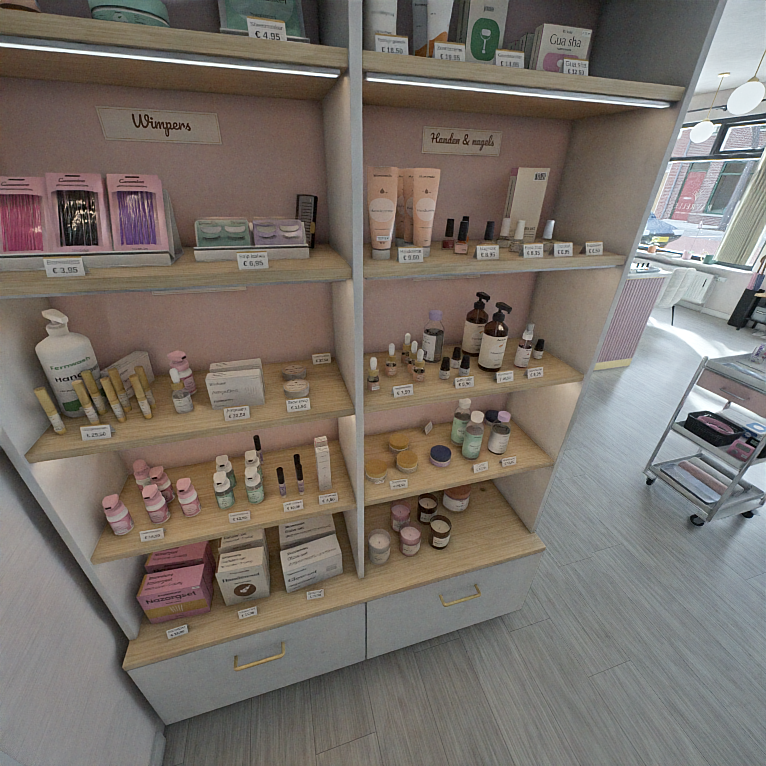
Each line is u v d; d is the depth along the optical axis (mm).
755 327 4372
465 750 1085
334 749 1082
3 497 625
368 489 954
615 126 761
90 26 404
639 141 716
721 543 1732
